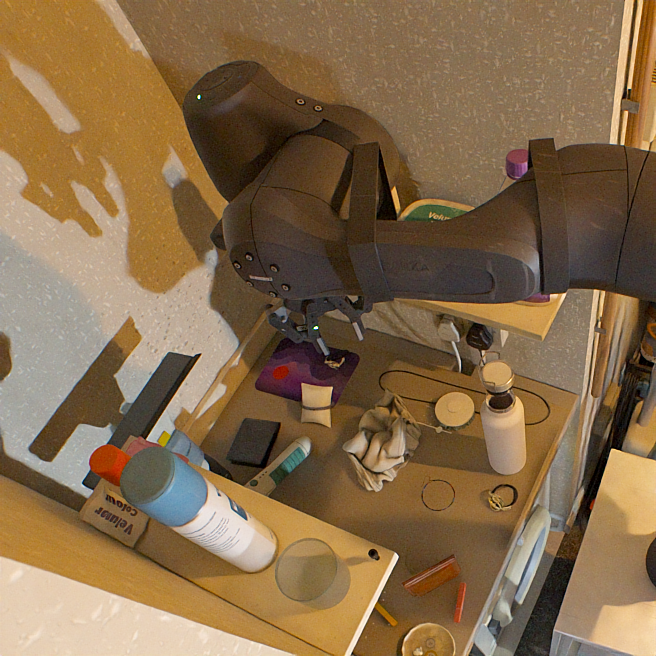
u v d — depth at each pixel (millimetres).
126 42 738
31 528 260
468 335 1049
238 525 535
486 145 712
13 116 654
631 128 645
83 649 184
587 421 1450
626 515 1097
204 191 954
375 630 1012
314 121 407
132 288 894
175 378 867
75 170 735
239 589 607
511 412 925
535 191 370
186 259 979
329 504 1112
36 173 694
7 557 149
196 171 921
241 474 1147
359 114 422
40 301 755
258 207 372
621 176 361
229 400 1222
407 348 1249
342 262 394
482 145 714
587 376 1164
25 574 154
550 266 383
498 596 1294
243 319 1190
